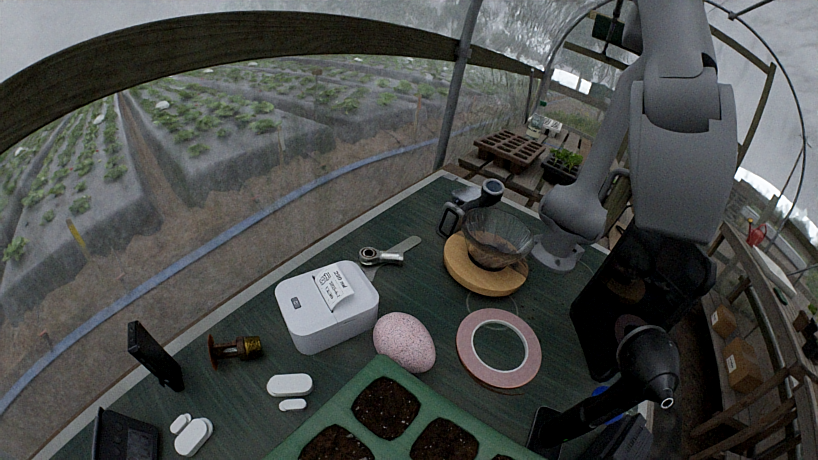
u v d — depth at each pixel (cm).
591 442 23.3
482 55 83.0
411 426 19.4
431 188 63.6
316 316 27.3
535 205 73.0
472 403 27.2
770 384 43.7
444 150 86.7
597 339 31.6
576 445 23.2
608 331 29.9
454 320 36.1
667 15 10.9
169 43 17.7
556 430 21.1
